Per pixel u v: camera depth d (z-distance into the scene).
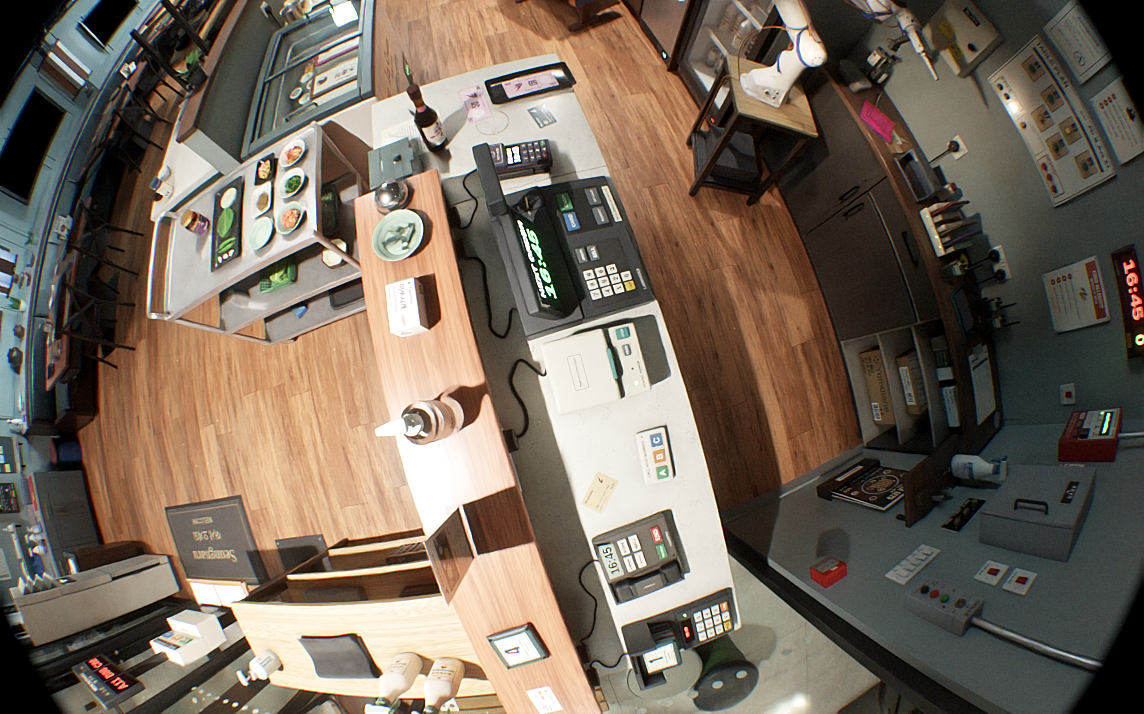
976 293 1.008
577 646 0.726
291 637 0.769
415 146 0.910
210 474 1.662
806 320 1.854
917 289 1.126
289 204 0.965
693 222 1.905
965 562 0.531
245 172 1.009
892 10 0.591
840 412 1.795
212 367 1.748
